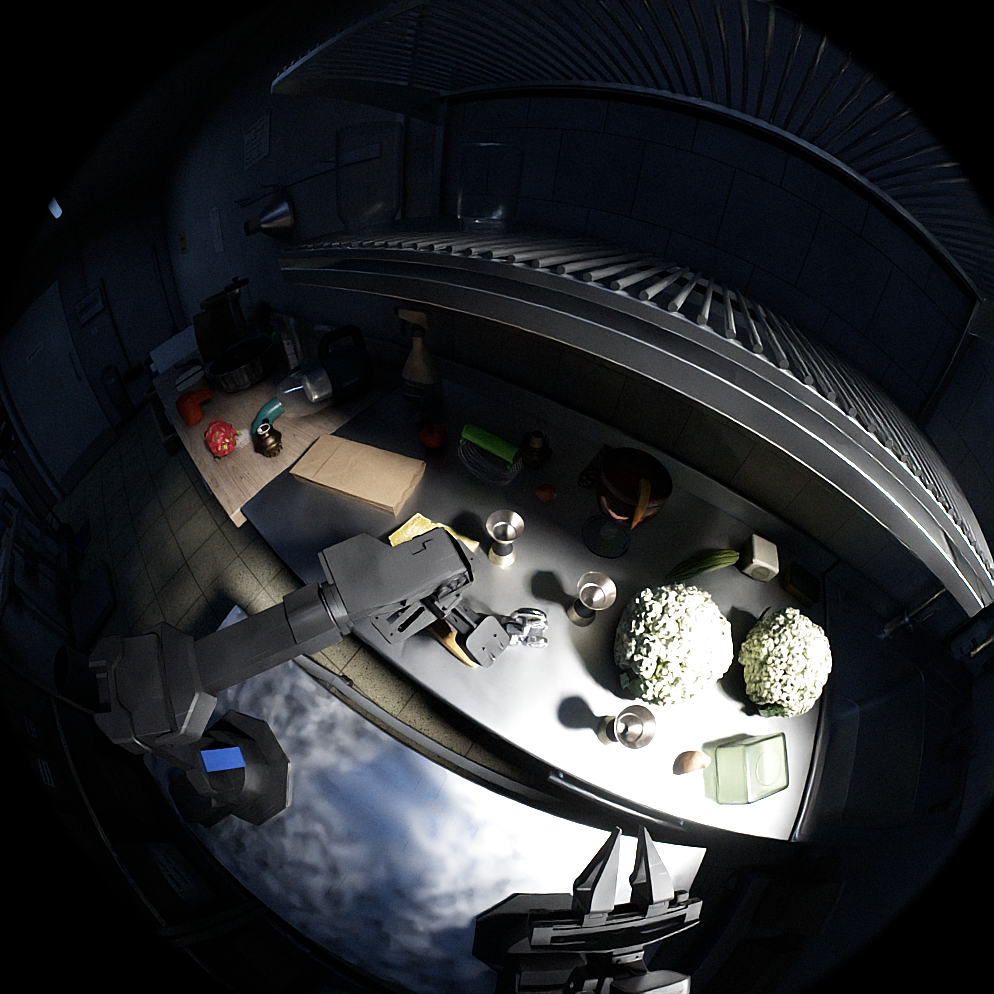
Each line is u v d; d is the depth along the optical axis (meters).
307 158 0.527
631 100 0.250
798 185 0.222
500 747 1.055
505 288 0.336
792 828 0.258
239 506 0.559
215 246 1.028
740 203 0.303
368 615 0.263
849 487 0.179
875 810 0.267
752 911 0.405
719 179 0.293
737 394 0.200
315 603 0.224
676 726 0.392
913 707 0.367
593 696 0.419
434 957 0.185
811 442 0.184
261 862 0.231
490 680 0.422
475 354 0.788
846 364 0.275
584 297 0.219
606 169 0.369
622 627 0.426
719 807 0.305
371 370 0.791
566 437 0.763
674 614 0.378
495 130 0.377
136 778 0.400
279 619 0.211
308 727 0.427
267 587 1.300
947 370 0.195
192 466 1.683
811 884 0.310
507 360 0.754
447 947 0.206
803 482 0.533
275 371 0.899
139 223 0.891
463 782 0.419
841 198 0.186
